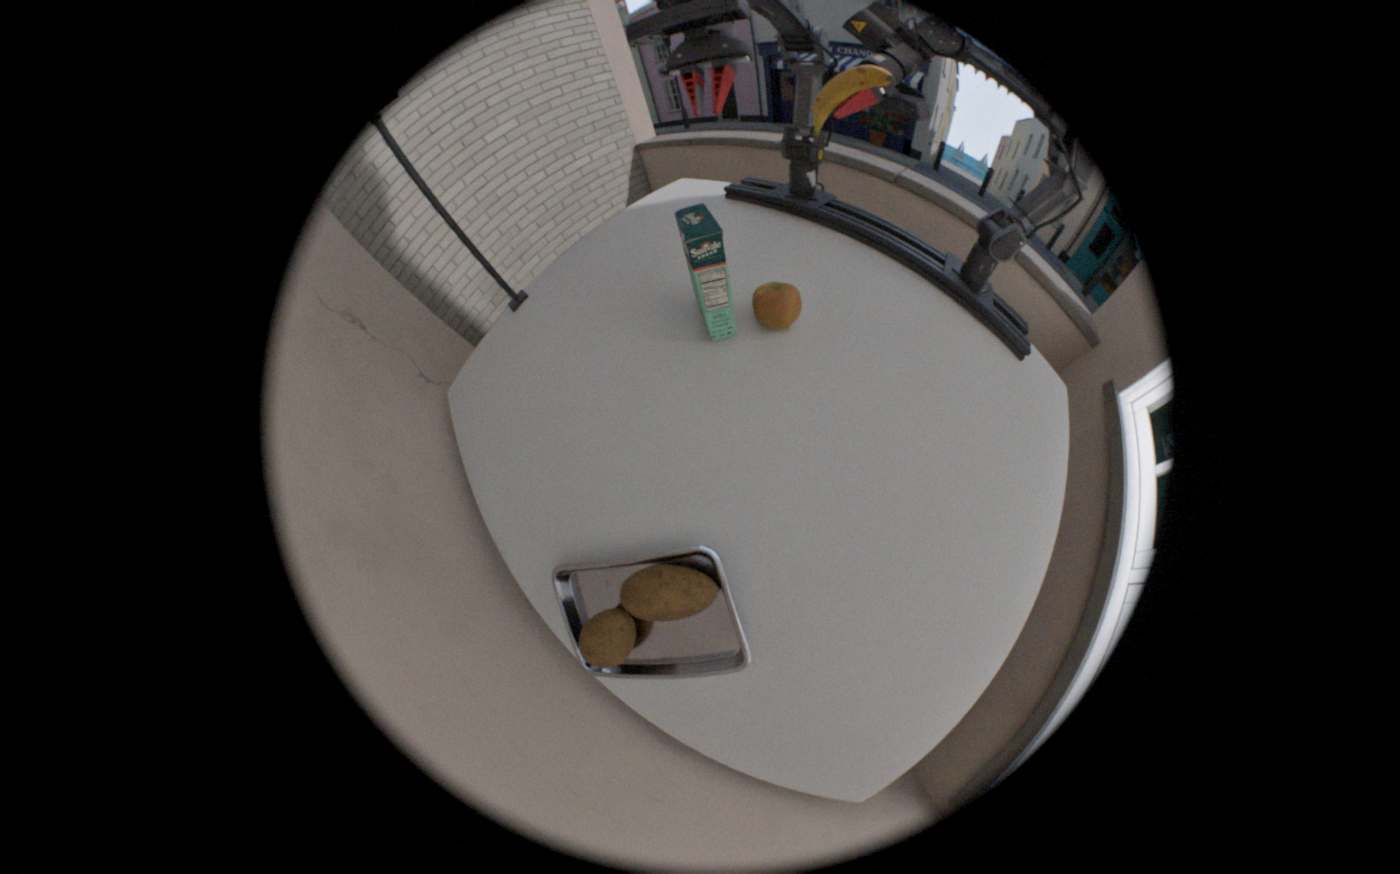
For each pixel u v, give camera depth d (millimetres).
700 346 380
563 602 254
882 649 200
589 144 927
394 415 257
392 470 197
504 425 393
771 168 947
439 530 238
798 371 347
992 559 200
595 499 323
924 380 315
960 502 247
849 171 717
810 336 363
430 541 204
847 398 324
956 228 570
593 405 373
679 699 209
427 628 101
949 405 295
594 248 551
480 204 713
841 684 190
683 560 284
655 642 247
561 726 126
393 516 156
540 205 1045
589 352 411
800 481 299
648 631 253
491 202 762
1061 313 339
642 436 345
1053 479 197
